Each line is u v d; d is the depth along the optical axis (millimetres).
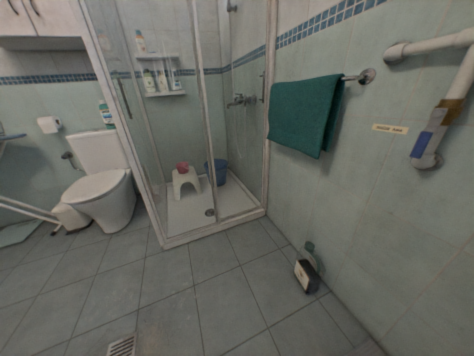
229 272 926
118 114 699
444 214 392
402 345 545
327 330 675
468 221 360
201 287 866
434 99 370
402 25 393
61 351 683
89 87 1298
